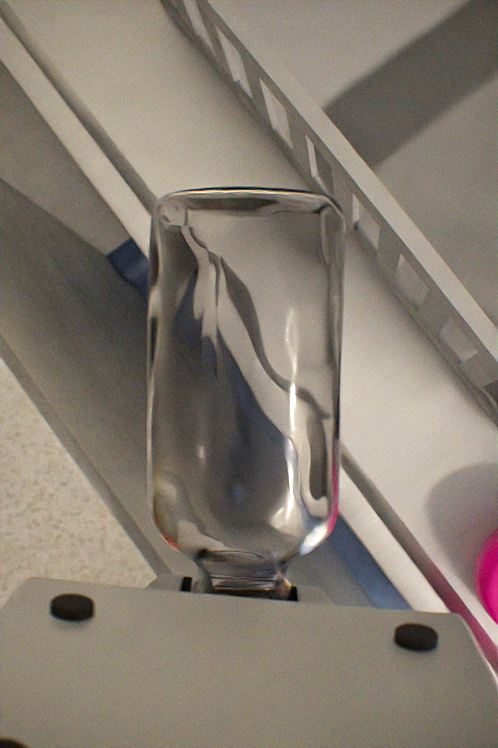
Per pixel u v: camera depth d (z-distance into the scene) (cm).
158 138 41.5
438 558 39.2
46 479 44.0
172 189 41.3
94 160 40.5
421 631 13.3
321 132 29.7
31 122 82.7
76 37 42.2
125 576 43.3
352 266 40.4
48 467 44.0
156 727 10.4
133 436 62.8
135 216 40.1
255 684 11.7
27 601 13.4
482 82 40.1
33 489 44.0
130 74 41.8
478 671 12.5
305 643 13.0
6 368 44.5
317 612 14.1
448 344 37.2
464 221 39.8
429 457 39.5
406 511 39.5
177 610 13.7
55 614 13.0
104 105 41.8
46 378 52.2
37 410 44.3
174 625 13.2
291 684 11.7
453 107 40.2
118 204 40.2
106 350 76.2
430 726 11.0
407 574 38.1
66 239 100.9
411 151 40.2
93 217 111.9
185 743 10.1
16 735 9.9
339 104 40.6
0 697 10.6
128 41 42.0
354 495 38.5
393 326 40.0
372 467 39.7
